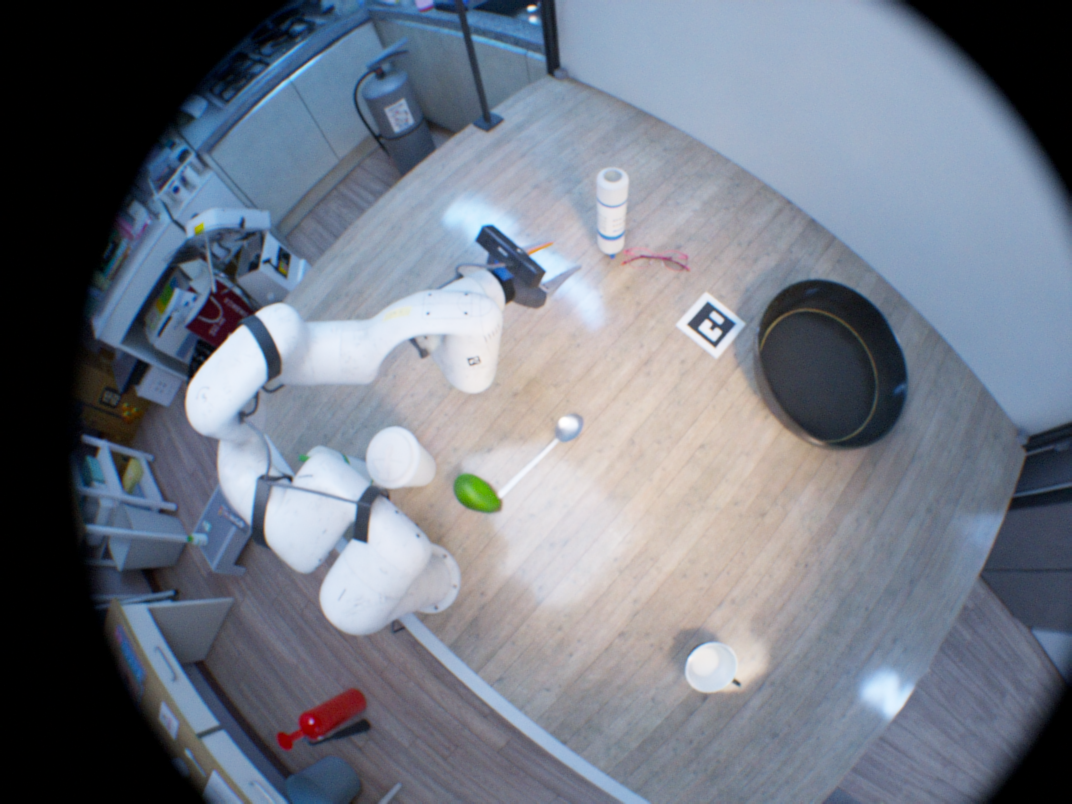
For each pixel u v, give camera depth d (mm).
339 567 508
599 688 765
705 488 832
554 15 837
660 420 856
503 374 874
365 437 853
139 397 1634
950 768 1354
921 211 691
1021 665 1436
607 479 836
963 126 465
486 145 993
